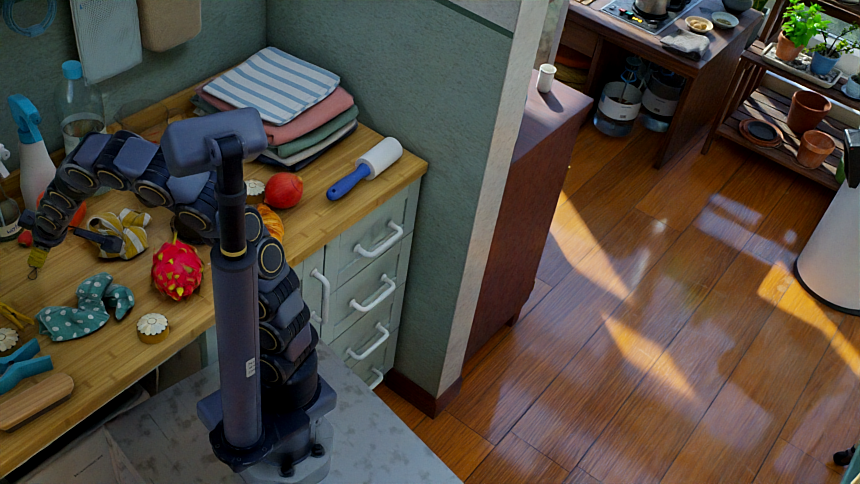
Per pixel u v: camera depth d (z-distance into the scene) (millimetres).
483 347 2573
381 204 1773
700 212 3183
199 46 1830
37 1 1464
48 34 1515
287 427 1234
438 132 1796
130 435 1409
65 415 1292
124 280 1499
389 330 2193
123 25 1603
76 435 1577
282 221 1659
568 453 2340
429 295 2103
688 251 3013
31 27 1436
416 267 2078
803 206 3292
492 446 2325
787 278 2978
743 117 3452
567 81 3526
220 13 1831
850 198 2708
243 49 1947
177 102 1837
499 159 1793
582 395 2491
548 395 2475
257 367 1091
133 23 1590
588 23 3160
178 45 1779
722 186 3317
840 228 2762
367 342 2121
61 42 1545
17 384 1320
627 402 2494
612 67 3433
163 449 1398
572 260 2902
